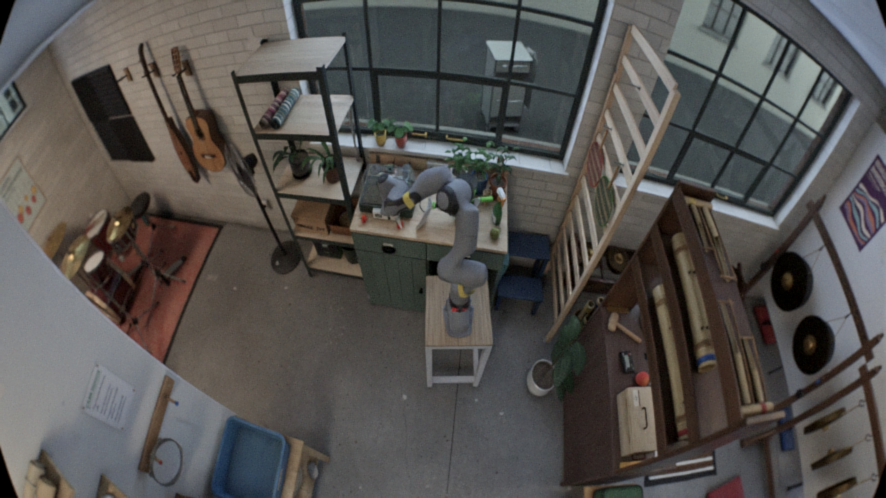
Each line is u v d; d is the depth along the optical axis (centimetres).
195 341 236.4
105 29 144.8
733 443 198.0
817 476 124.1
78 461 54.2
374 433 214.4
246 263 282.6
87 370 65.2
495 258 198.7
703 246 101.3
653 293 137.2
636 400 140.2
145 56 168.1
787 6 93.6
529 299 249.8
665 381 118.1
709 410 90.4
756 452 189.1
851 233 130.6
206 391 215.2
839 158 134.4
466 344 177.2
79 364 61.8
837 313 140.9
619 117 176.5
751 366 75.5
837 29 79.7
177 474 100.8
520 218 251.2
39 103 145.1
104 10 133.3
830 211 155.5
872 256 106.7
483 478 200.8
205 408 134.8
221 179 261.5
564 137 206.8
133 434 84.3
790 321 198.2
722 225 217.2
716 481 183.4
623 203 143.2
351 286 276.1
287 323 254.3
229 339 241.5
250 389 221.7
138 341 226.5
